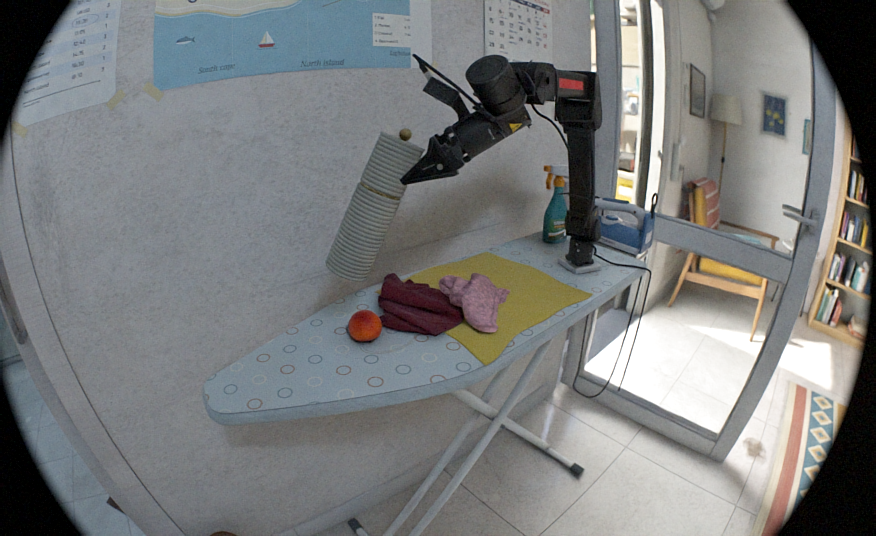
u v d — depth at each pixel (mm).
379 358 620
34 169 382
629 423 1479
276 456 880
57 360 470
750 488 964
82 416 518
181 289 637
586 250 899
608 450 1356
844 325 1701
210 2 496
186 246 624
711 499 993
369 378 572
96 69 409
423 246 980
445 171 538
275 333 794
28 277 407
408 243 948
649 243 1045
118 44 419
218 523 808
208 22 511
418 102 841
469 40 867
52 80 354
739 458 1129
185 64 516
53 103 372
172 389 665
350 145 776
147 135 517
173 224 597
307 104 690
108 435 565
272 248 738
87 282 505
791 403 1307
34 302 423
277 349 634
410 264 971
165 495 688
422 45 794
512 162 1090
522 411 1595
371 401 535
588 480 1230
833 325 1722
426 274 912
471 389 1306
